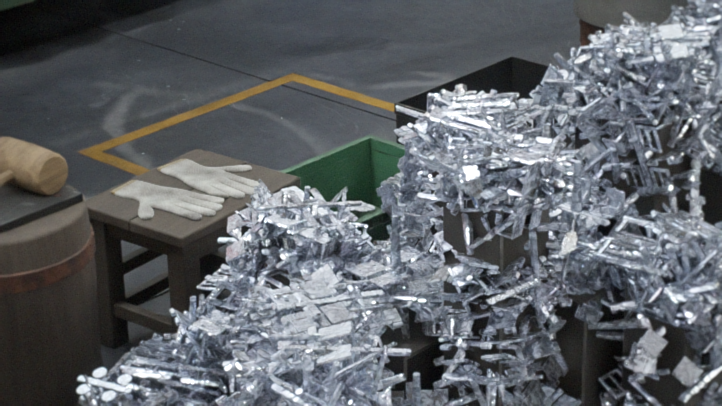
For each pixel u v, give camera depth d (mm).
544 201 2290
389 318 2422
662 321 2339
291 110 4542
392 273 2492
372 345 2175
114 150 4323
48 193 3022
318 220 2583
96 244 3336
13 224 2947
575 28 5084
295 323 2323
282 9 5300
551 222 2398
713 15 2965
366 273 2494
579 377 2457
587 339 2432
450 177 2280
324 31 5107
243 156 4271
